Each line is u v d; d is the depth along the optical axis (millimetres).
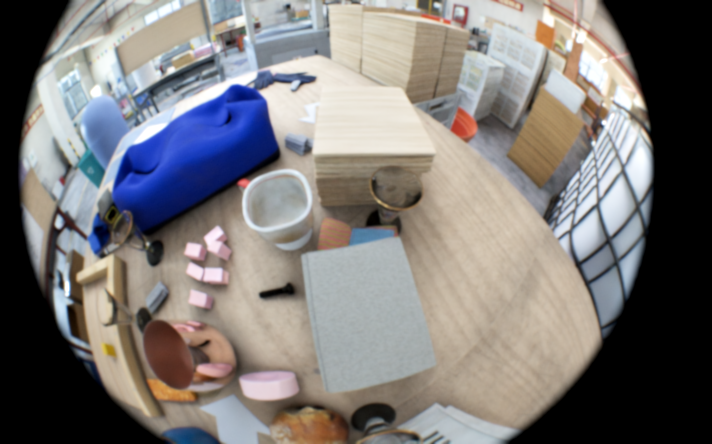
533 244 252
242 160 346
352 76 744
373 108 330
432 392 129
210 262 274
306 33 1693
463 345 171
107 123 788
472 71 1469
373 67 714
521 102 1544
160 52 1204
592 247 245
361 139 273
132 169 317
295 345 197
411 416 104
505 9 3503
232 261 279
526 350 118
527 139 1210
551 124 922
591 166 460
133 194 233
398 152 254
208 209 346
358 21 648
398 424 97
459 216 320
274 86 713
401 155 263
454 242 288
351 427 102
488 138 1666
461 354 162
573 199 571
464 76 1581
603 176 284
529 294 190
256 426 89
